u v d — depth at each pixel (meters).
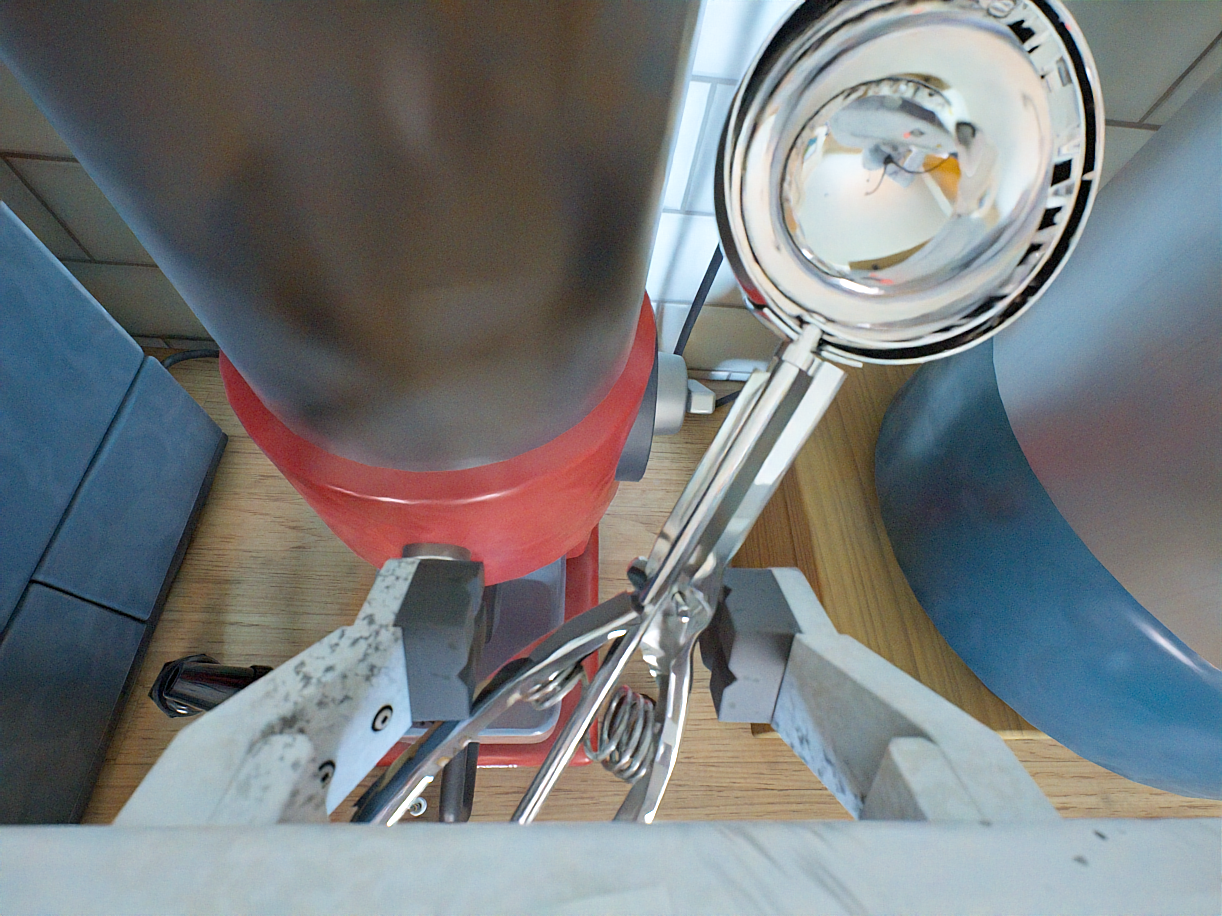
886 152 0.093
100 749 0.305
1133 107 0.292
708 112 0.294
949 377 0.246
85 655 0.291
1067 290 0.193
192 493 0.371
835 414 0.328
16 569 0.252
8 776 0.252
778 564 0.326
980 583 0.224
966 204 0.090
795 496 0.307
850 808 0.075
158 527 0.341
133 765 0.317
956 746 0.062
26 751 0.261
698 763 0.346
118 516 0.309
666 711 0.086
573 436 0.165
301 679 0.065
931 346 0.082
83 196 0.335
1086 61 0.070
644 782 0.095
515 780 0.332
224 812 0.050
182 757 0.055
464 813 0.256
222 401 0.437
